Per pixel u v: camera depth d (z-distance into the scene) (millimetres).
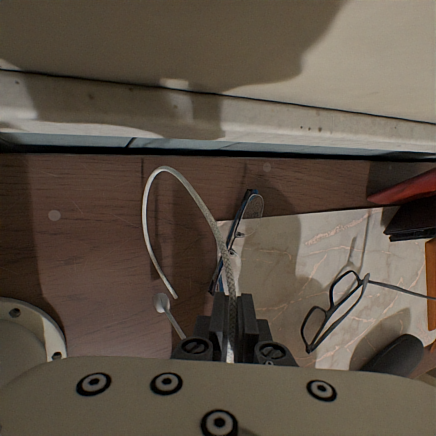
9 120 114
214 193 317
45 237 250
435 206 385
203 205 162
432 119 214
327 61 109
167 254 300
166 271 302
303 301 388
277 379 58
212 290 328
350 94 150
